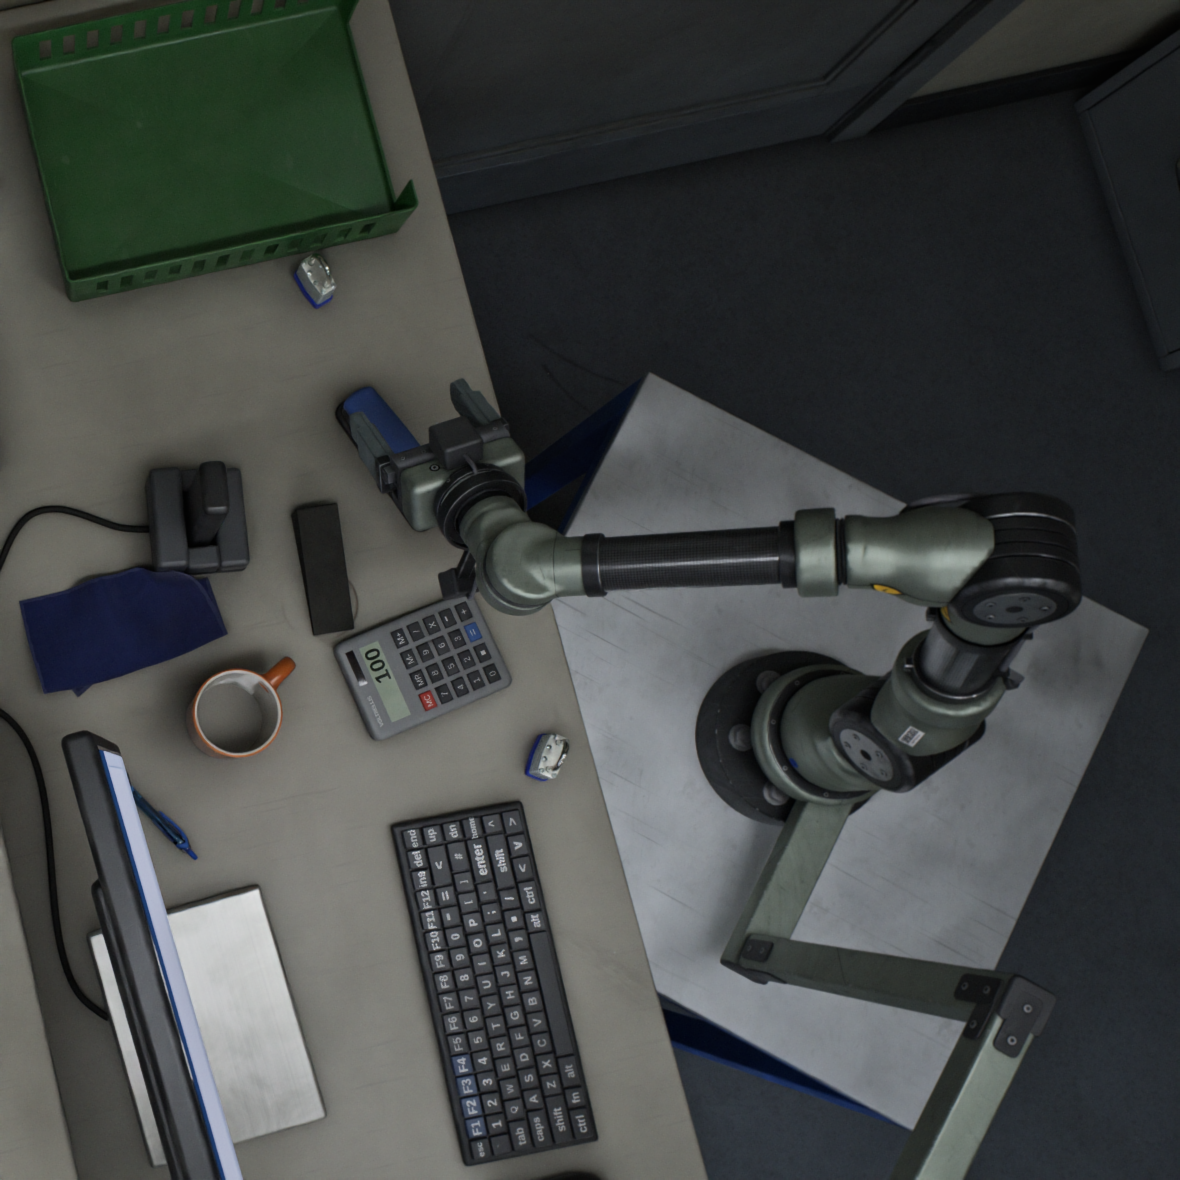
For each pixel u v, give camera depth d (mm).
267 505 1433
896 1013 1433
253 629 1418
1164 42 2241
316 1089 1352
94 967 1370
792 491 1498
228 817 1396
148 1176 1354
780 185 2420
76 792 961
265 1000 1362
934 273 2402
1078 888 2277
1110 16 2196
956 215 2414
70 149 1475
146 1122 1348
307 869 1390
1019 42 2217
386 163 1465
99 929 1382
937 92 2348
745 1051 1718
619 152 2296
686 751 1464
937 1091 995
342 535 1430
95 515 1432
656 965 1438
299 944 1381
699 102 2202
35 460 1439
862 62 2162
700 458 1502
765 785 1413
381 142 1481
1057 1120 2234
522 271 2400
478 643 1404
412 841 1374
